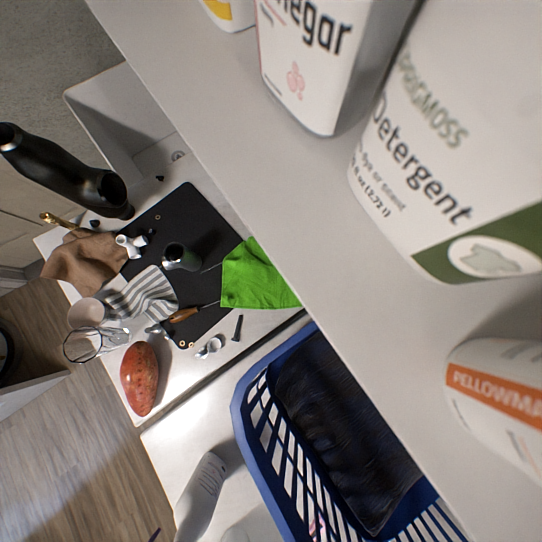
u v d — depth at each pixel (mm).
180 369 628
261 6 217
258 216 266
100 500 1436
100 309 654
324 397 577
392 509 518
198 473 514
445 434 221
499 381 173
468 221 160
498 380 174
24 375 1574
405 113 157
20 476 1470
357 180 242
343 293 247
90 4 323
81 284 666
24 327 1632
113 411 1521
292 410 568
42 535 1414
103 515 1423
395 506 521
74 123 1066
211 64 306
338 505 529
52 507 1437
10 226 1406
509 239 148
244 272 671
